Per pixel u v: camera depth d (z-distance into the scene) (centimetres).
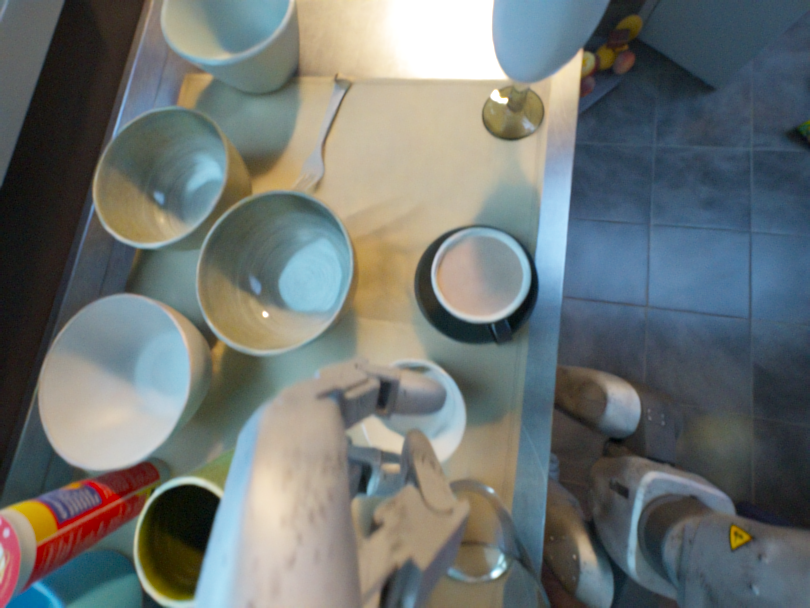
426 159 30.7
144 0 35.9
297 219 28.0
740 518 22.8
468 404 26.5
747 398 96.1
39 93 28.3
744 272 101.6
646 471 32.5
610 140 114.7
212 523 23.5
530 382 26.2
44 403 25.6
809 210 101.8
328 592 6.6
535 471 25.1
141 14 35.4
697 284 103.0
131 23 34.8
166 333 30.7
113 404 28.8
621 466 35.0
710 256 103.8
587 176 113.9
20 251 28.3
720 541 22.3
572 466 99.9
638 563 30.9
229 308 26.2
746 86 110.8
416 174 30.6
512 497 25.0
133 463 23.5
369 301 29.2
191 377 24.0
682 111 112.6
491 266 22.9
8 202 27.2
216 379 30.2
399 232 29.9
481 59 31.6
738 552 20.9
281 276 29.8
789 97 108.1
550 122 29.5
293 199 25.2
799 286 98.8
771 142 106.7
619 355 103.0
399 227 30.0
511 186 29.0
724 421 96.0
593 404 41.3
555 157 28.9
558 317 26.7
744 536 21.0
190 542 21.5
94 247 32.7
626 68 111.5
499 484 25.2
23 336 29.3
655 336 102.4
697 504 29.6
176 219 32.1
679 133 111.5
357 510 26.5
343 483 8.6
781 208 103.0
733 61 102.1
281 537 6.9
